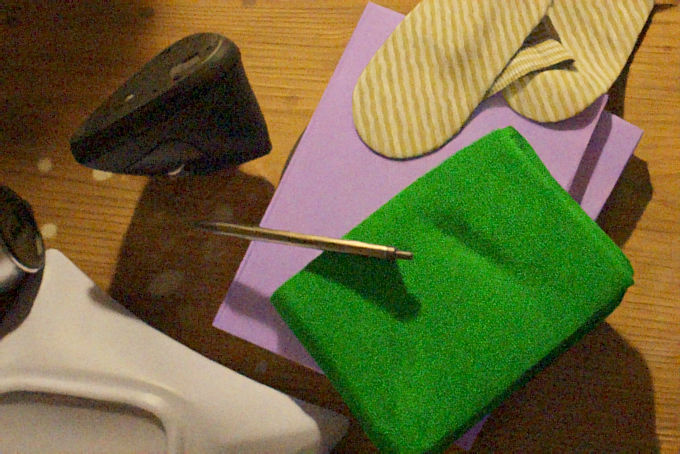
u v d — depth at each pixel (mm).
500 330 616
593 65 700
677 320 669
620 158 676
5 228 625
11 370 600
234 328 636
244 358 658
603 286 624
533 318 619
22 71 702
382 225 631
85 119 694
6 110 695
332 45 710
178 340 660
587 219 652
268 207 655
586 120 672
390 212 633
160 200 682
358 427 649
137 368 607
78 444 589
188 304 666
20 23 710
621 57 707
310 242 619
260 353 659
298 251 648
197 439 590
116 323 633
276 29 712
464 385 608
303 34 712
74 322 626
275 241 624
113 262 671
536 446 648
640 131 680
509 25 682
